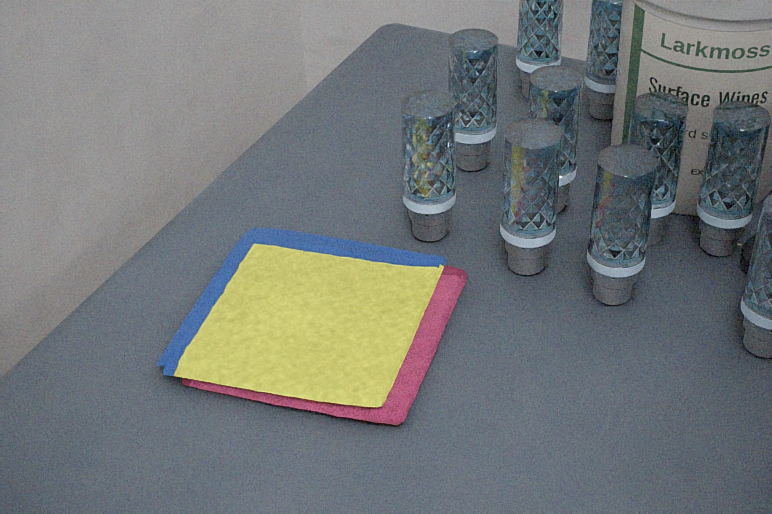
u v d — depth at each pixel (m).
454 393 0.591
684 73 0.643
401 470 0.550
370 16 1.005
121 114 0.840
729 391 0.584
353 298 0.634
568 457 0.553
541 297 0.649
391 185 0.744
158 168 0.902
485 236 0.696
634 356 0.607
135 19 0.825
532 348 0.615
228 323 0.621
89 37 0.785
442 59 0.877
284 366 0.592
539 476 0.544
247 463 0.558
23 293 0.793
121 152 0.853
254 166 0.768
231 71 0.961
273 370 0.590
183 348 0.607
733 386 0.587
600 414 0.575
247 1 0.955
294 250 0.670
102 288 0.673
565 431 0.567
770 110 0.659
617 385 0.591
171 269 0.682
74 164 0.806
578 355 0.610
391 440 0.566
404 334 0.608
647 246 0.682
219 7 0.919
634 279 0.630
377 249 0.672
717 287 0.650
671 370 0.598
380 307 0.627
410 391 0.581
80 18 0.771
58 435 0.577
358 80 0.856
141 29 0.835
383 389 0.574
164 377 0.608
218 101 0.955
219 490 0.545
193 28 0.894
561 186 0.695
